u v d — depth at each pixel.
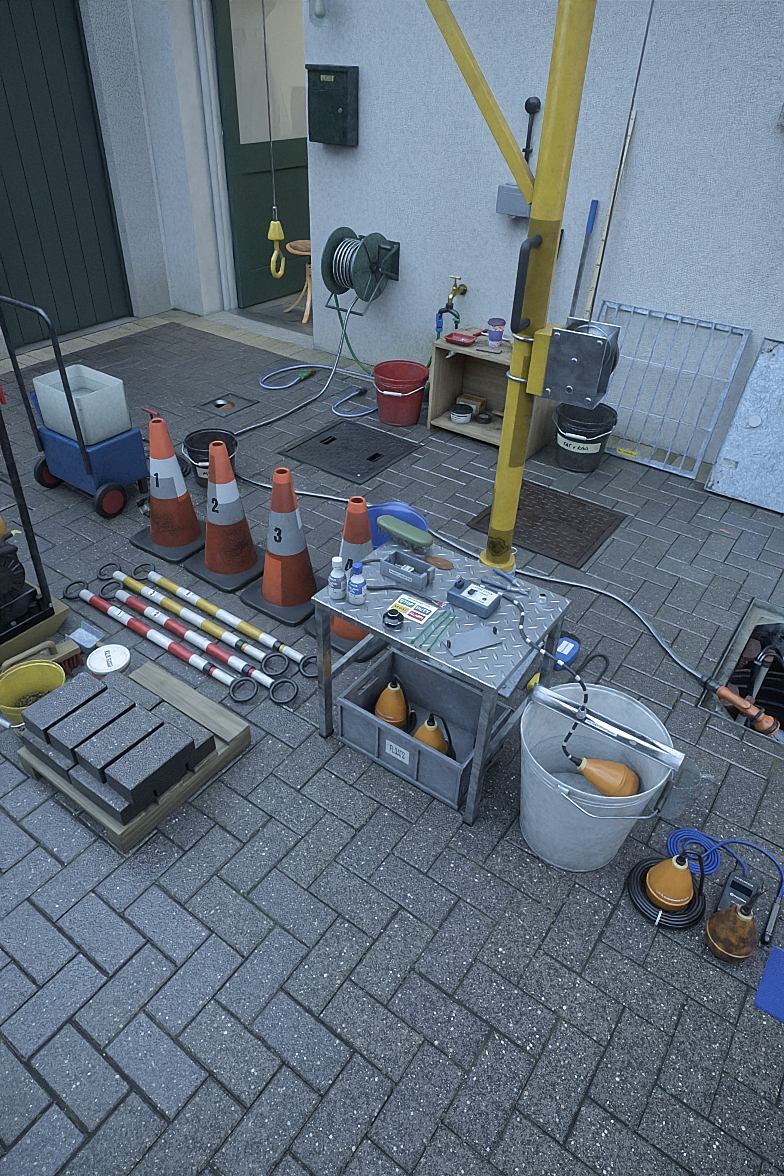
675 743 2.118
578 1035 1.490
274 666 2.333
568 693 1.813
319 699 2.017
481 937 1.647
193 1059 1.442
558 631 1.866
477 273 3.777
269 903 1.699
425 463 3.462
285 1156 1.319
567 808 1.609
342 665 2.019
